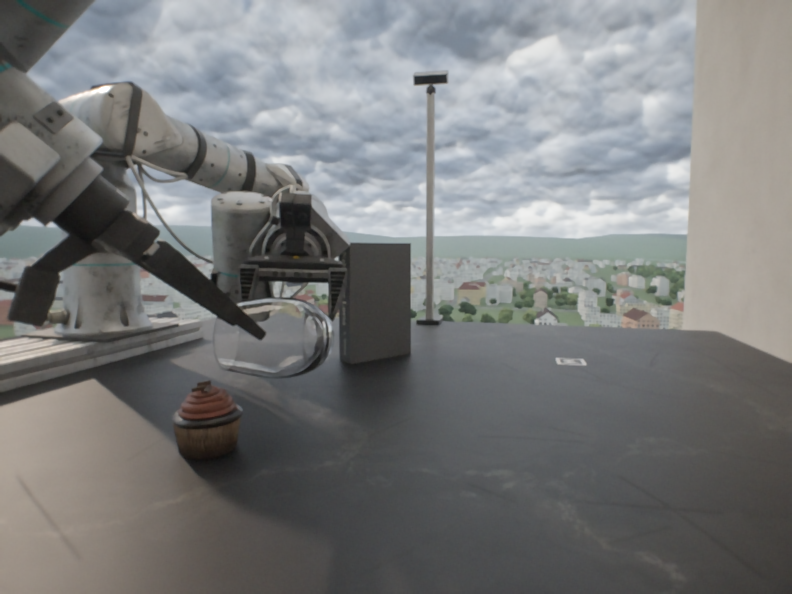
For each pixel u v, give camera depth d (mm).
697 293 1742
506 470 440
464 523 354
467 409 609
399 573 299
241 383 725
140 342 925
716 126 1585
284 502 384
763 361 866
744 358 891
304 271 671
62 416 578
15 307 363
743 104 1375
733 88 1448
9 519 355
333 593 281
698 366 830
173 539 333
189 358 890
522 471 438
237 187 1065
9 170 310
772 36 1204
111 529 344
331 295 612
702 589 283
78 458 462
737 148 1413
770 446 490
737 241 1401
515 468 444
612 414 589
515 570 302
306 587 286
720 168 1544
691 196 1834
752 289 1296
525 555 317
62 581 289
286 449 486
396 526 351
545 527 349
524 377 761
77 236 389
